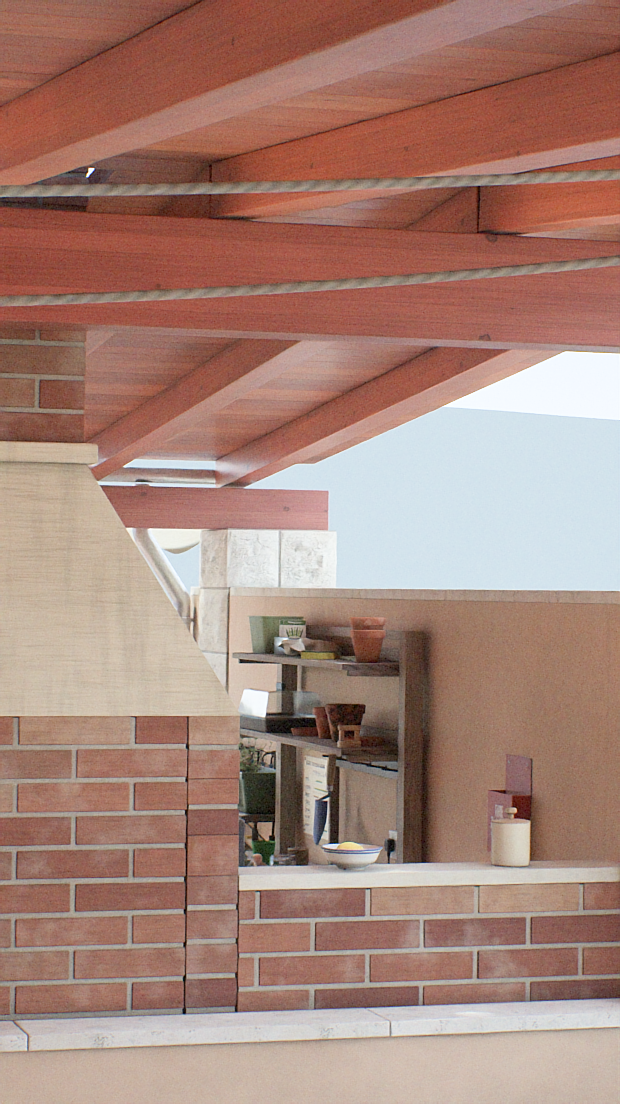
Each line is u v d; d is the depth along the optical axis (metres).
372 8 2.506
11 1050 5.365
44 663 5.596
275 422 9.429
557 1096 5.736
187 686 5.682
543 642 6.920
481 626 7.375
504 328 5.716
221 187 1.009
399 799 7.800
